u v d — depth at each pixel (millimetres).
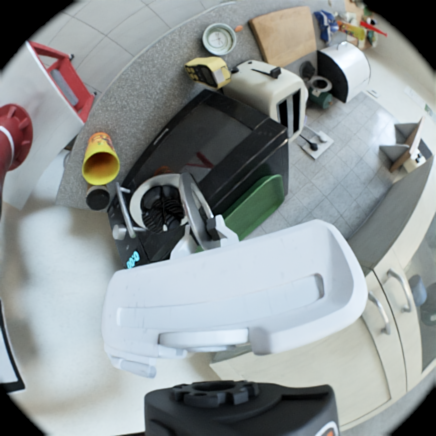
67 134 233
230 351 357
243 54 236
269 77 223
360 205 444
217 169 251
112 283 112
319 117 522
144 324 81
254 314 70
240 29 150
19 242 209
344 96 352
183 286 92
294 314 59
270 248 91
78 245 460
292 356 248
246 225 519
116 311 90
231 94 310
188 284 92
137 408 194
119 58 401
